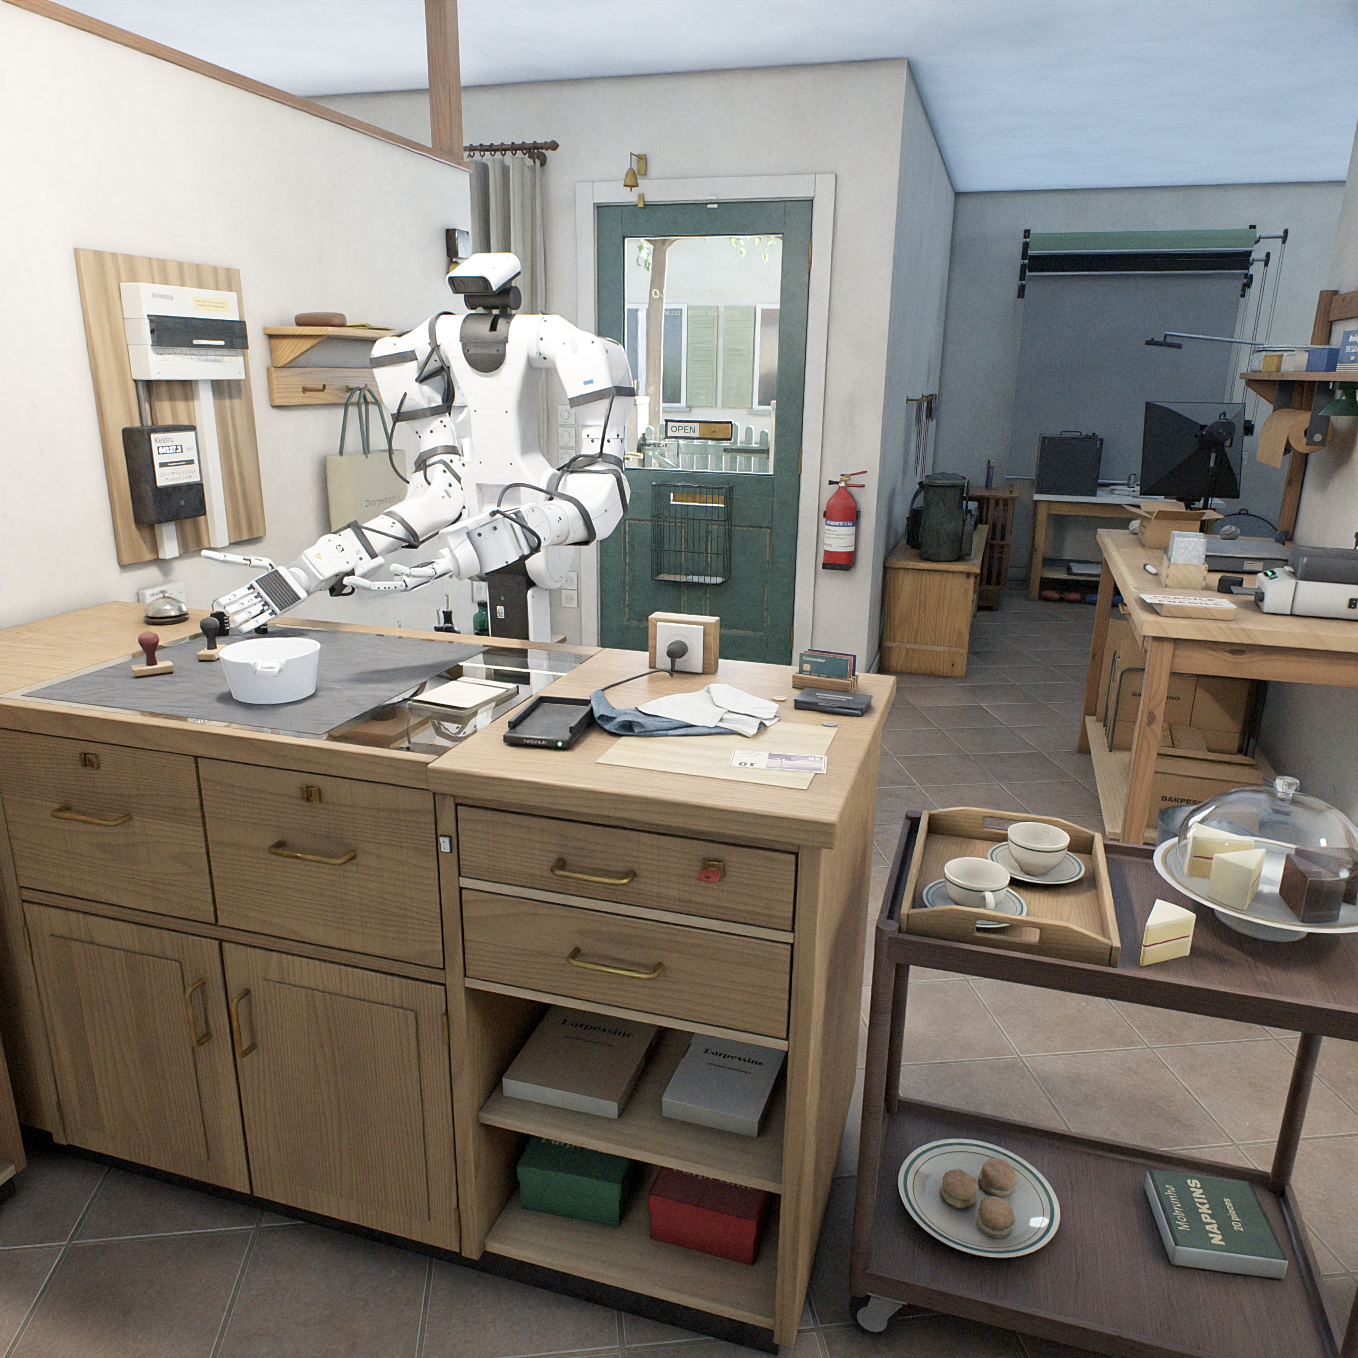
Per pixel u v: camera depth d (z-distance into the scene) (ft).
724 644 16.161
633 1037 5.618
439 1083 5.136
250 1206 6.056
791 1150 4.629
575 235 15.097
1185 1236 5.268
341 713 5.220
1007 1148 6.029
